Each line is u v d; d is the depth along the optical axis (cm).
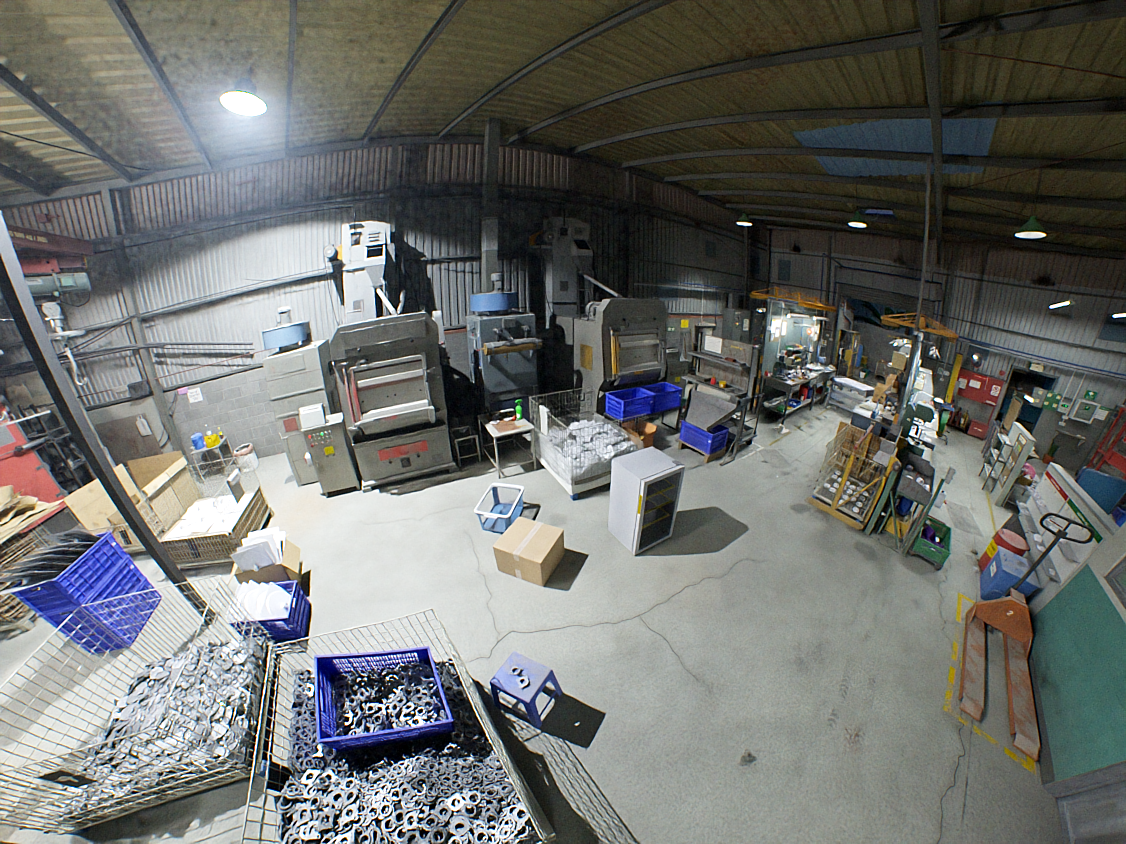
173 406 300.6
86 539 95.4
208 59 103.7
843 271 743.2
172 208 221.5
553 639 213.0
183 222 240.3
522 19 175.3
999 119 125.9
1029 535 151.0
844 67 165.7
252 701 98.3
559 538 283.5
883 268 654.7
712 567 276.3
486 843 50.9
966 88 118.8
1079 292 234.2
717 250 857.1
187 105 132.6
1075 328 254.9
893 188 345.2
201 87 123.5
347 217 403.9
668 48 213.0
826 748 102.0
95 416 212.8
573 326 542.2
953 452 420.8
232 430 380.4
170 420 297.3
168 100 109.5
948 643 130.0
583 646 207.3
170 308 266.6
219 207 267.4
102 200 155.2
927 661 125.6
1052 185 152.6
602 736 138.9
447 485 404.7
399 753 90.4
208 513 218.1
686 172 622.6
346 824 47.1
